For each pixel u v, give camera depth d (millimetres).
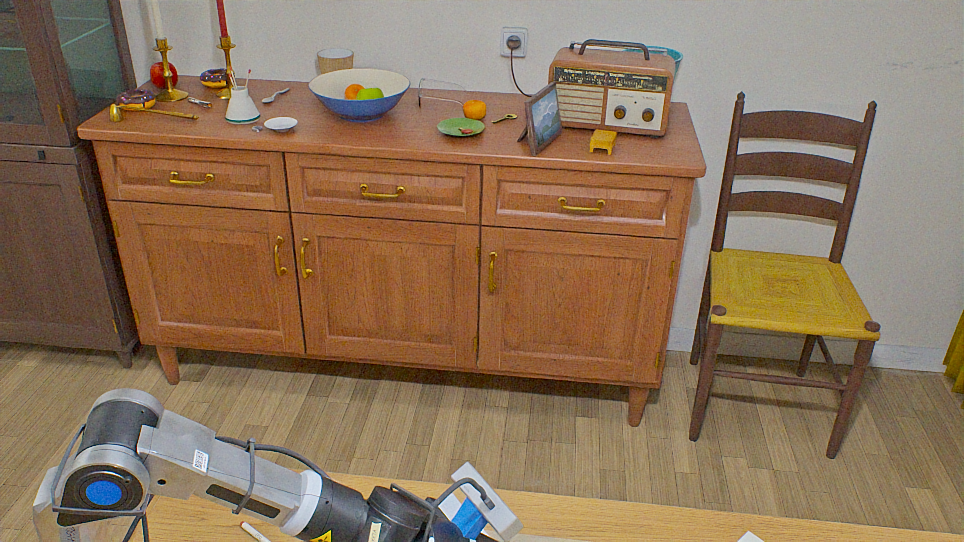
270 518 709
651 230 2041
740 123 2302
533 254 2124
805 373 2682
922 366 2695
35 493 2171
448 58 2364
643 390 2355
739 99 2279
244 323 2347
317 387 2574
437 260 2159
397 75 2235
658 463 2310
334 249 2181
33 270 2421
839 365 2723
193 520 1144
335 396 2538
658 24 2248
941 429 2456
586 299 2168
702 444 2381
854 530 1150
